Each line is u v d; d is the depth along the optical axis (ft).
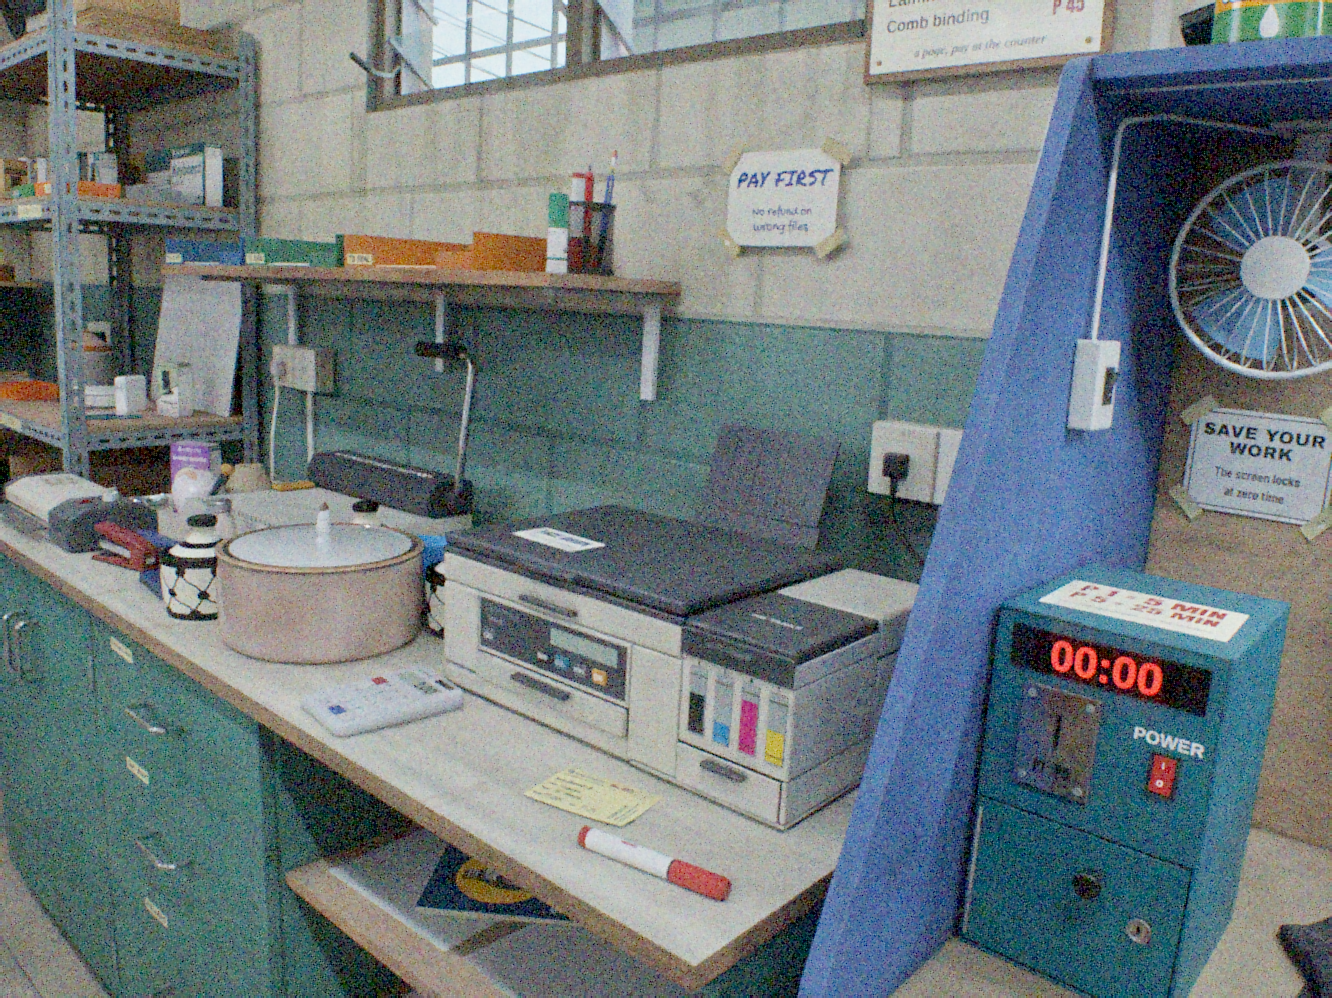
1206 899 2.332
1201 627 2.296
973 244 3.782
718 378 4.655
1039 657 2.366
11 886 6.530
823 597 3.253
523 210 5.409
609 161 4.954
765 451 4.216
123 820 4.794
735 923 2.409
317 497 5.907
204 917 4.250
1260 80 2.269
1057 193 2.349
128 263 8.970
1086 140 2.436
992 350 2.305
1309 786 3.126
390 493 5.676
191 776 4.158
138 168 7.989
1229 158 3.096
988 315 3.774
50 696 5.358
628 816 2.880
